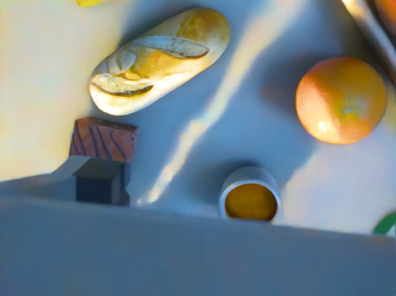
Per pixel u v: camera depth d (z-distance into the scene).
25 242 0.059
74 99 0.501
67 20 0.478
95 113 0.503
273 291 0.053
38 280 0.052
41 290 0.050
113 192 0.109
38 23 0.482
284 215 0.512
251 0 0.453
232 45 0.467
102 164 0.116
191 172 0.510
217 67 0.475
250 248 0.062
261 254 0.060
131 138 0.476
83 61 0.488
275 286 0.054
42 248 0.058
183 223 0.067
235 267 0.057
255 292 0.052
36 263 0.055
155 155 0.509
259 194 0.462
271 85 0.474
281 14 0.454
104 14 0.472
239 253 0.060
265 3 0.453
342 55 0.458
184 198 0.519
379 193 0.493
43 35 0.485
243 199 0.465
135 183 0.520
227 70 0.475
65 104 0.504
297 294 0.053
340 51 0.457
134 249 0.059
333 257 0.061
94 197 0.108
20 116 0.513
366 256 0.062
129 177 0.123
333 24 0.451
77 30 0.480
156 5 0.464
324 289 0.054
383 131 0.475
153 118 0.497
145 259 0.057
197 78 0.480
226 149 0.498
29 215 0.066
